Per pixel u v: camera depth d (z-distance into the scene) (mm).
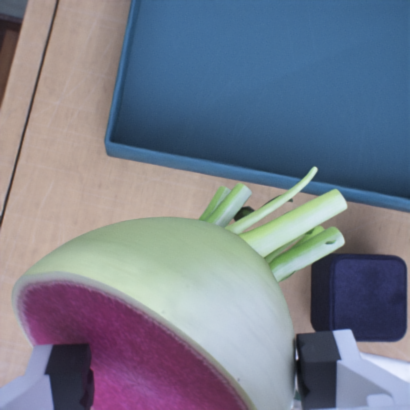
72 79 530
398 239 543
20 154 523
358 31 547
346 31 546
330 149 540
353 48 546
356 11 548
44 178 523
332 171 539
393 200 494
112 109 481
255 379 189
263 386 191
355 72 545
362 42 547
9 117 525
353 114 543
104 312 198
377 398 182
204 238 209
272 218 536
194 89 534
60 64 530
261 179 507
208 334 185
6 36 1425
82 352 209
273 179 496
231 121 535
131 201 528
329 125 541
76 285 197
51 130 526
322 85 542
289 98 539
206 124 533
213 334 186
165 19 535
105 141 479
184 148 530
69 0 533
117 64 533
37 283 209
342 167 540
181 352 190
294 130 538
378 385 187
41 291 210
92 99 530
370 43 547
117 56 533
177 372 197
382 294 487
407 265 542
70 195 524
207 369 188
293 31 543
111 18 535
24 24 530
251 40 540
